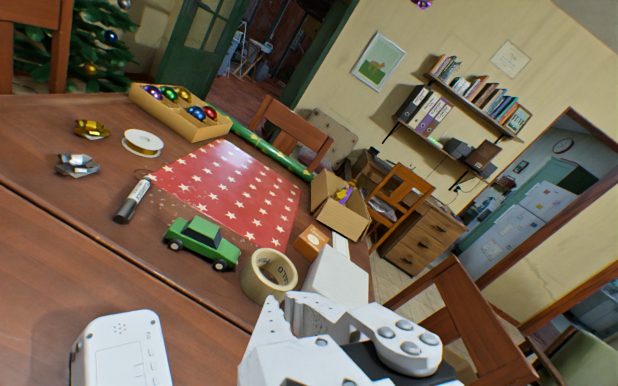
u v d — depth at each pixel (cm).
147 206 49.5
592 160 380.9
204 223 46.7
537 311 329.4
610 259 294.1
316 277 49.3
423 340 9.1
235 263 47.4
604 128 251.7
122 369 25.9
